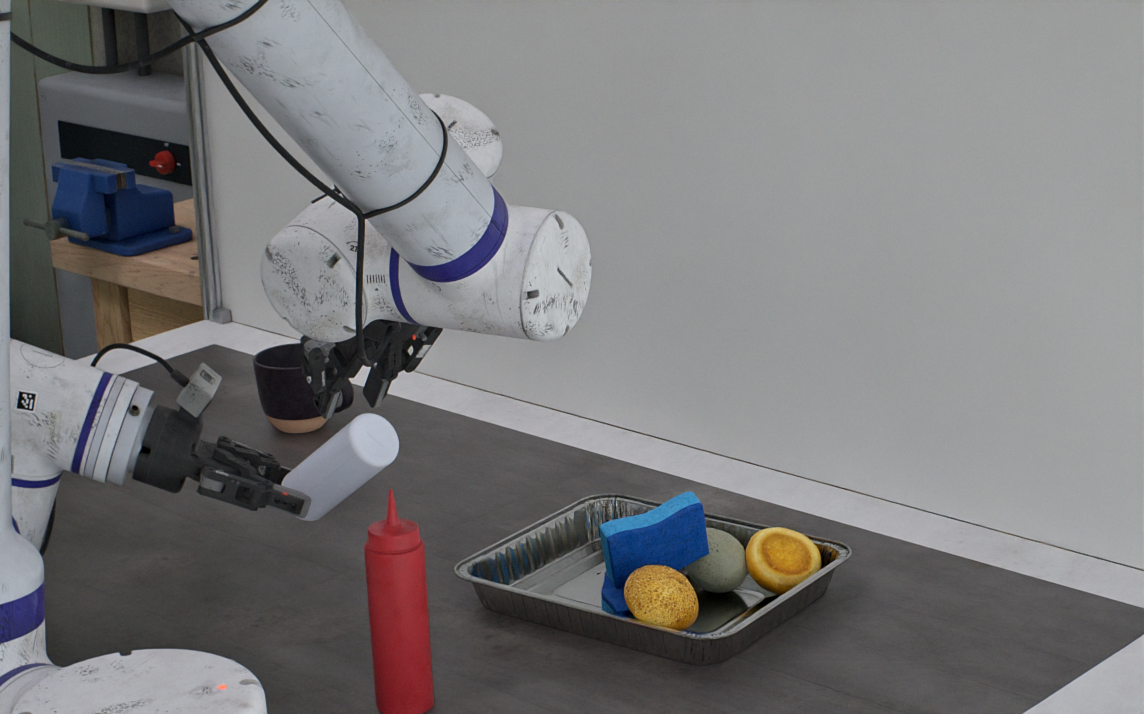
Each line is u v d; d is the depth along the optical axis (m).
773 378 2.678
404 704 2.127
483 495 2.646
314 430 2.851
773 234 2.620
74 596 2.389
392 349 2.120
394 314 1.859
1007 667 2.222
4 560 1.495
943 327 2.509
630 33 2.670
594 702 2.161
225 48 1.514
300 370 2.790
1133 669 2.216
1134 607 2.346
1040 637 2.283
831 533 2.534
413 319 1.856
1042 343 2.436
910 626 2.311
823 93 2.523
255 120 1.565
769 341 2.666
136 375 3.056
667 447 2.786
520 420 2.879
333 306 1.852
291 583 2.419
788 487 2.662
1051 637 2.283
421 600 2.108
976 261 2.459
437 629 2.312
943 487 2.568
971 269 2.466
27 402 2.172
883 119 2.483
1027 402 2.468
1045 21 2.326
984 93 2.395
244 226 3.202
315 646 2.276
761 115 2.584
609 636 2.272
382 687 2.127
